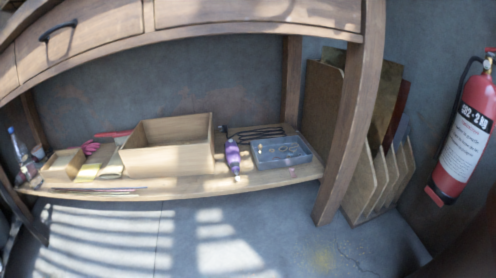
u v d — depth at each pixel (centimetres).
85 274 35.7
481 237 8.2
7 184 28.8
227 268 51.6
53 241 40.8
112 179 54.9
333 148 51.9
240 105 93.9
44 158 60.8
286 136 74.0
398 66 41.8
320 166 62.3
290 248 58.1
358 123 42.3
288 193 82.7
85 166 58.3
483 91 16.5
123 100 79.0
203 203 77.9
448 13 25.6
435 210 42.4
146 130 73.0
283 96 89.5
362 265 46.6
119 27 22.8
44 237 39.5
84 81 67.7
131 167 54.3
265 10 27.0
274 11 27.3
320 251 55.5
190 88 84.5
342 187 54.2
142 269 46.5
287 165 63.0
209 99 89.1
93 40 22.2
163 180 56.8
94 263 41.8
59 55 20.5
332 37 31.5
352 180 62.6
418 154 54.3
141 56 71.4
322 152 84.7
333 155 52.1
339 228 63.1
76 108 72.5
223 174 60.2
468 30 20.2
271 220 70.0
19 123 48.3
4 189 19.7
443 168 32.2
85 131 80.2
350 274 44.8
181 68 78.9
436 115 44.0
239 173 60.6
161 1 22.7
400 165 57.1
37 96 58.6
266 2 26.3
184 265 51.2
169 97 84.3
